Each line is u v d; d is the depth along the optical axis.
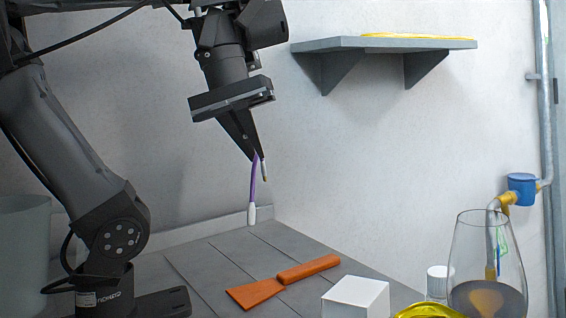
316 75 1.012
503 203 1.345
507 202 1.362
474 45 1.096
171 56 0.801
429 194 1.248
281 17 0.612
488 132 1.460
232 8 0.633
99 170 0.510
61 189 0.485
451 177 1.318
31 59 0.482
